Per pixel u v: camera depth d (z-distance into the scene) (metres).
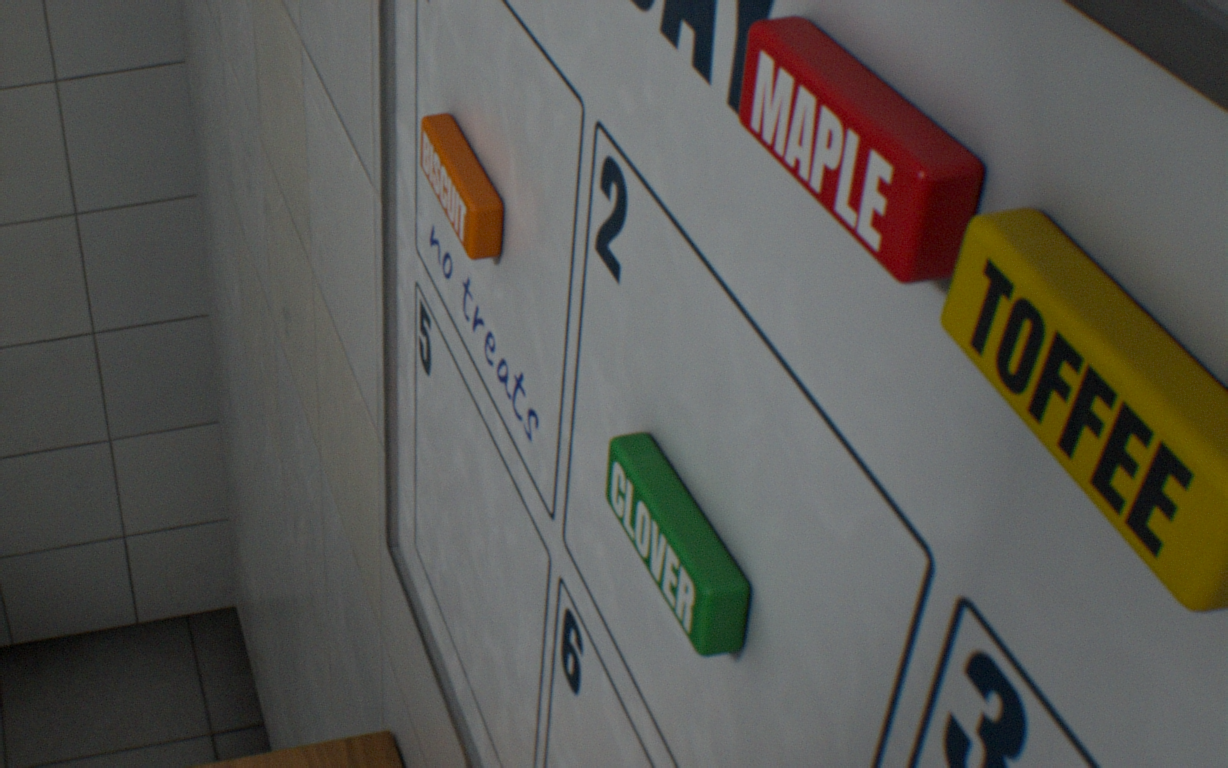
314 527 1.422
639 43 0.456
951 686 0.341
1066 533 0.291
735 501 0.440
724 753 0.479
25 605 2.419
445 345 0.754
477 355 0.697
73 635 2.473
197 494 2.340
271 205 1.365
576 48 0.509
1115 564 0.279
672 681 0.515
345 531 1.243
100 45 1.892
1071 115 0.271
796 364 0.390
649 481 0.476
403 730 1.123
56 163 1.977
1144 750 0.279
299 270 1.264
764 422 0.413
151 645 2.445
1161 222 0.253
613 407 0.529
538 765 0.706
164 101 1.949
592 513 0.570
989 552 0.318
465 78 0.645
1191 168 0.245
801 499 0.399
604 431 0.542
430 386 0.800
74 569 2.391
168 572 2.425
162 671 2.400
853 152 0.318
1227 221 0.239
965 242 0.284
